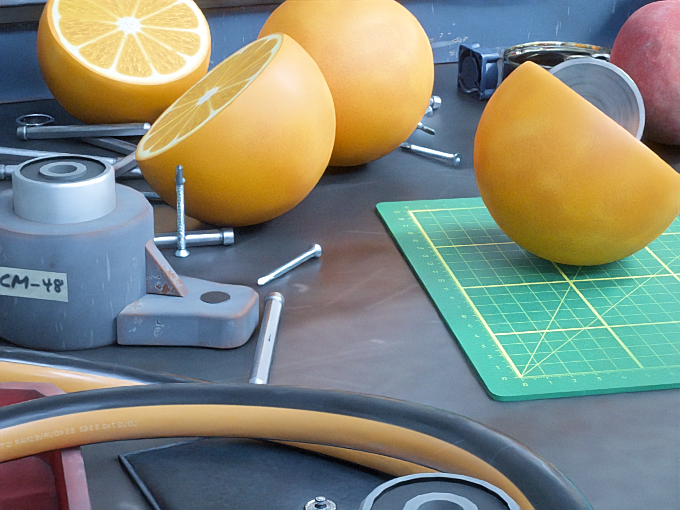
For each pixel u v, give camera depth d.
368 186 0.803
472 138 0.885
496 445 0.407
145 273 0.620
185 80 0.850
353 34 0.776
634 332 0.628
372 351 0.613
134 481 0.512
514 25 1.056
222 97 0.704
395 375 0.593
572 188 0.641
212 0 0.994
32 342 0.607
